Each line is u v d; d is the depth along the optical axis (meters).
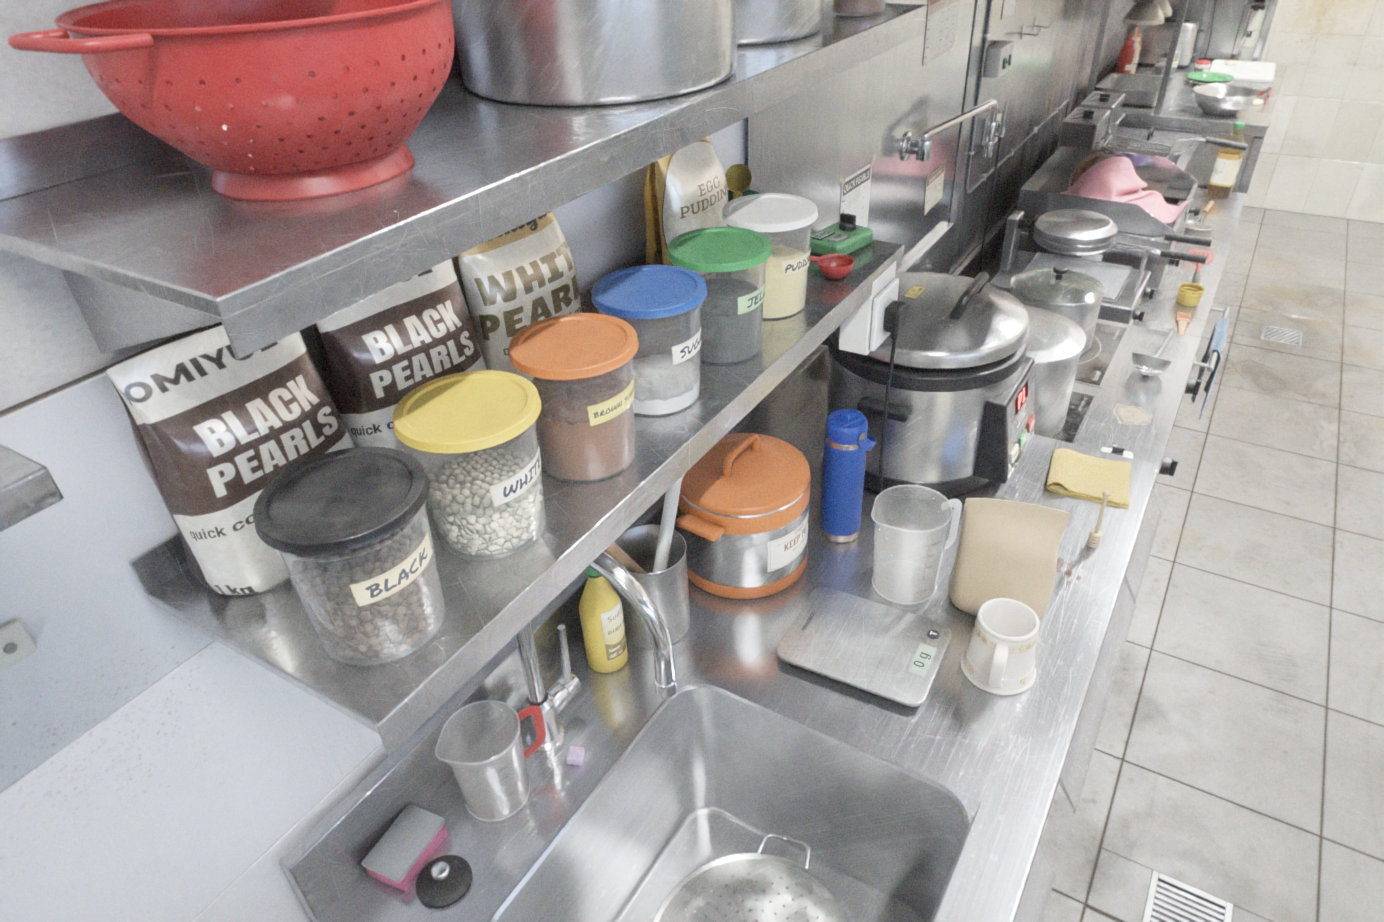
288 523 0.604
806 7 0.948
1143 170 3.036
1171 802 1.977
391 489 0.633
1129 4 4.136
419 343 0.798
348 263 0.495
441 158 0.626
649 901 1.283
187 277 0.459
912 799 1.153
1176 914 1.783
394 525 0.603
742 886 1.224
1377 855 1.859
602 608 1.218
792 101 1.490
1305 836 1.900
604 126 0.685
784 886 1.214
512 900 1.018
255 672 0.878
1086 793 2.003
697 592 1.420
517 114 0.726
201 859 0.882
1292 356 3.621
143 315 0.593
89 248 0.499
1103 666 1.347
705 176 1.146
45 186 0.597
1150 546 1.615
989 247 2.923
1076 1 3.135
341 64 0.495
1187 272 2.873
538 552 0.767
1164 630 2.403
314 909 0.993
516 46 0.719
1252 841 1.894
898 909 1.261
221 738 0.864
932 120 2.131
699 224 1.150
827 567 1.458
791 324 1.116
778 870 1.206
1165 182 3.000
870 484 1.603
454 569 0.752
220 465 0.663
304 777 0.972
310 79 0.490
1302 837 1.898
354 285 0.503
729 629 1.350
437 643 0.681
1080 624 1.334
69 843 0.758
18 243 0.519
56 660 0.707
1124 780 2.027
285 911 1.003
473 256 0.862
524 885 1.032
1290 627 2.397
